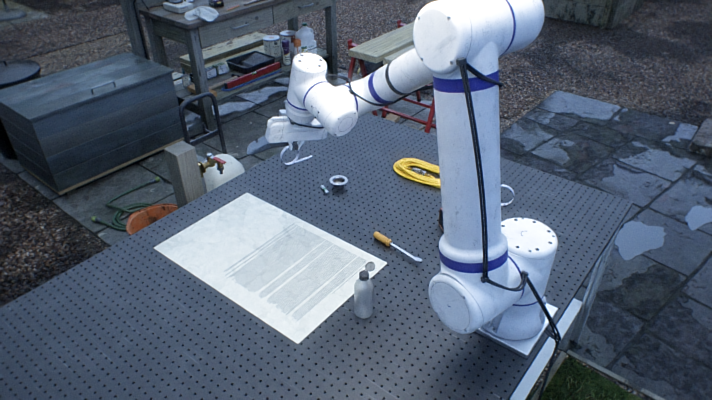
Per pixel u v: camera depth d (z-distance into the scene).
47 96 3.272
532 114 4.330
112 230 3.124
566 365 2.327
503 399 1.303
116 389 1.334
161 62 4.047
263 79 4.352
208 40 3.715
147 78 3.496
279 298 1.586
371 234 1.832
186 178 2.166
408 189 2.057
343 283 1.636
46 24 6.401
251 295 1.597
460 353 1.417
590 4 6.160
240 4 3.907
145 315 1.538
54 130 3.170
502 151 3.845
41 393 1.326
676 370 2.297
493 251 1.188
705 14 6.559
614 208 1.946
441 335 1.467
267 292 1.607
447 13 0.958
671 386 2.232
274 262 1.717
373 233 1.836
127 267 1.703
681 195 3.375
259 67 4.494
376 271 1.679
